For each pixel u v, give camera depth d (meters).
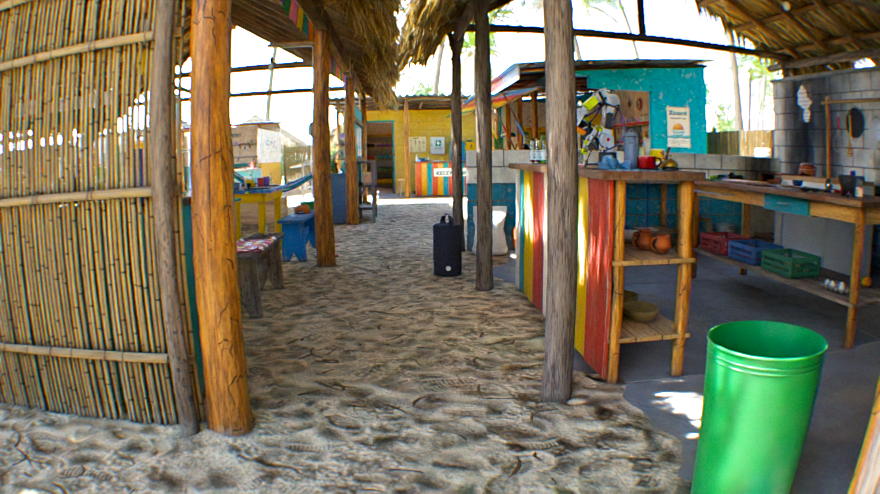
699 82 8.367
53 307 2.108
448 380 2.823
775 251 3.887
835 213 2.957
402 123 17.008
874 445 0.588
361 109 12.503
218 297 2.039
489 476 1.910
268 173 18.106
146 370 2.171
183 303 2.144
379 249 6.893
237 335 2.104
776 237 6.025
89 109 2.008
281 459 2.006
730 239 4.487
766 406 1.346
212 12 1.919
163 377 2.180
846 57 5.349
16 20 1.901
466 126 17.167
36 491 1.499
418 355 3.207
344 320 3.901
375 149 20.241
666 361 2.939
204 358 2.083
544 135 12.932
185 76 8.706
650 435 2.118
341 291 4.754
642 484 1.767
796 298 4.043
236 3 8.139
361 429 2.292
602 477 1.859
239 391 2.114
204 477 1.823
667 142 8.449
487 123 4.575
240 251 3.910
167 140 1.969
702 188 4.751
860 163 5.166
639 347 3.196
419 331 3.659
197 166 1.979
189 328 2.156
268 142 18.057
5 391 2.126
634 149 2.647
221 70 1.985
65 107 2.128
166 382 2.186
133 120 2.028
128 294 2.148
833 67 6.065
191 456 1.955
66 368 2.137
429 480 1.889
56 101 1.980
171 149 1.999
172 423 2.214
